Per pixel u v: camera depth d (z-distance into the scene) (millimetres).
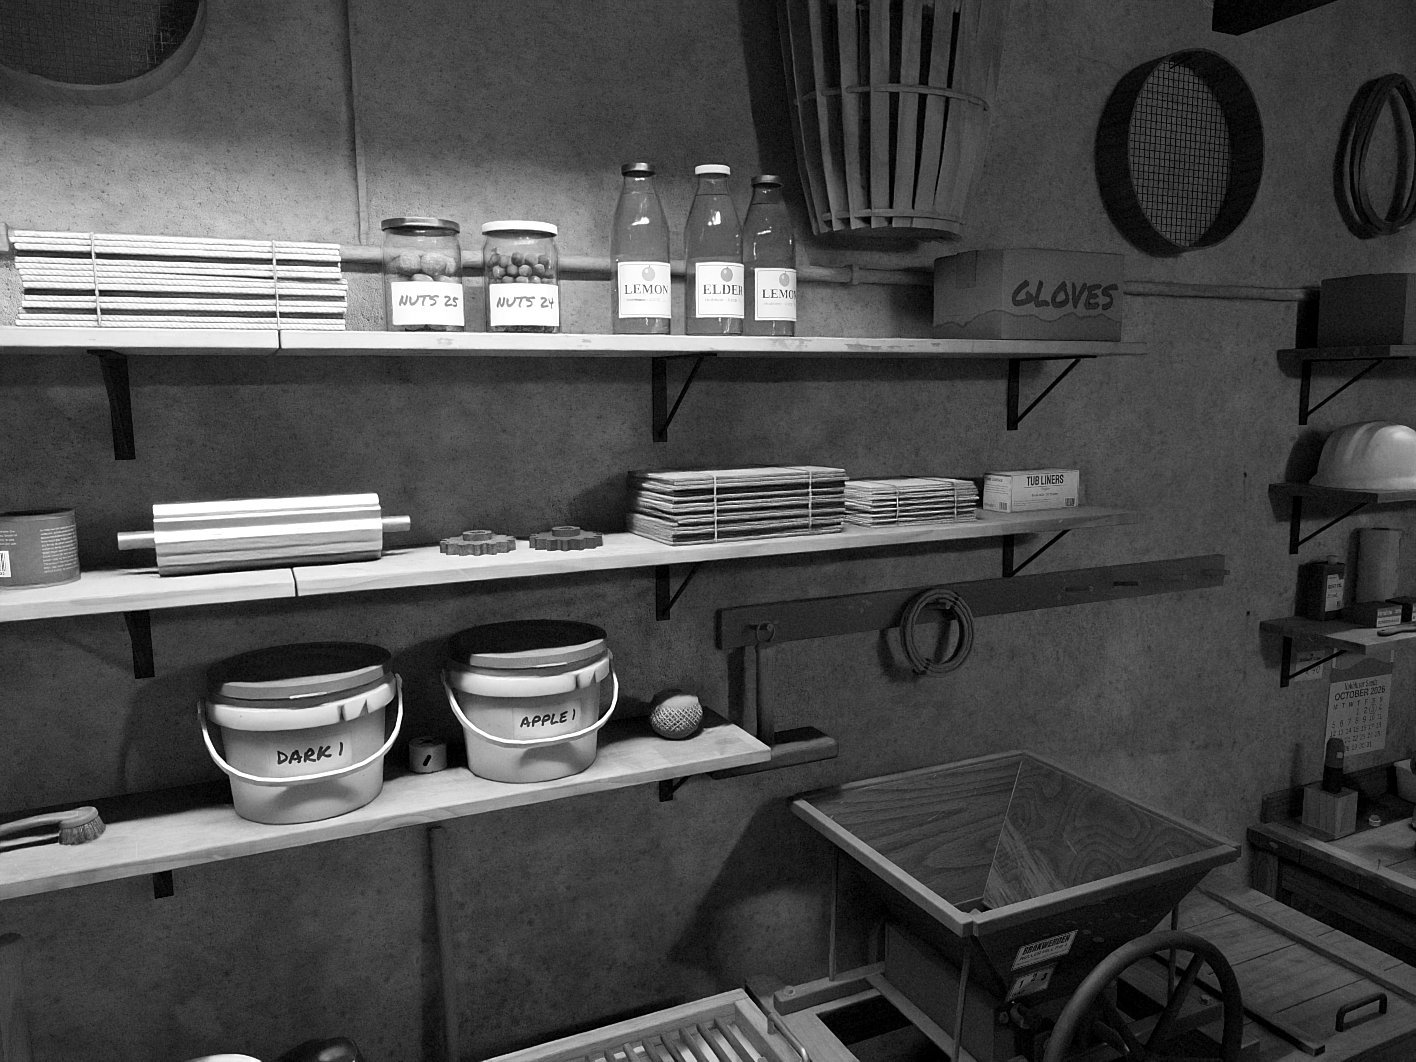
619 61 1582
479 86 1499
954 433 1938
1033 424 2017
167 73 1290
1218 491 2262
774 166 1714
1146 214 1970
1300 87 2216
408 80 1457
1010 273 1654
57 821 1245
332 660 1395
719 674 1788
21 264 1105
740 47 1662
